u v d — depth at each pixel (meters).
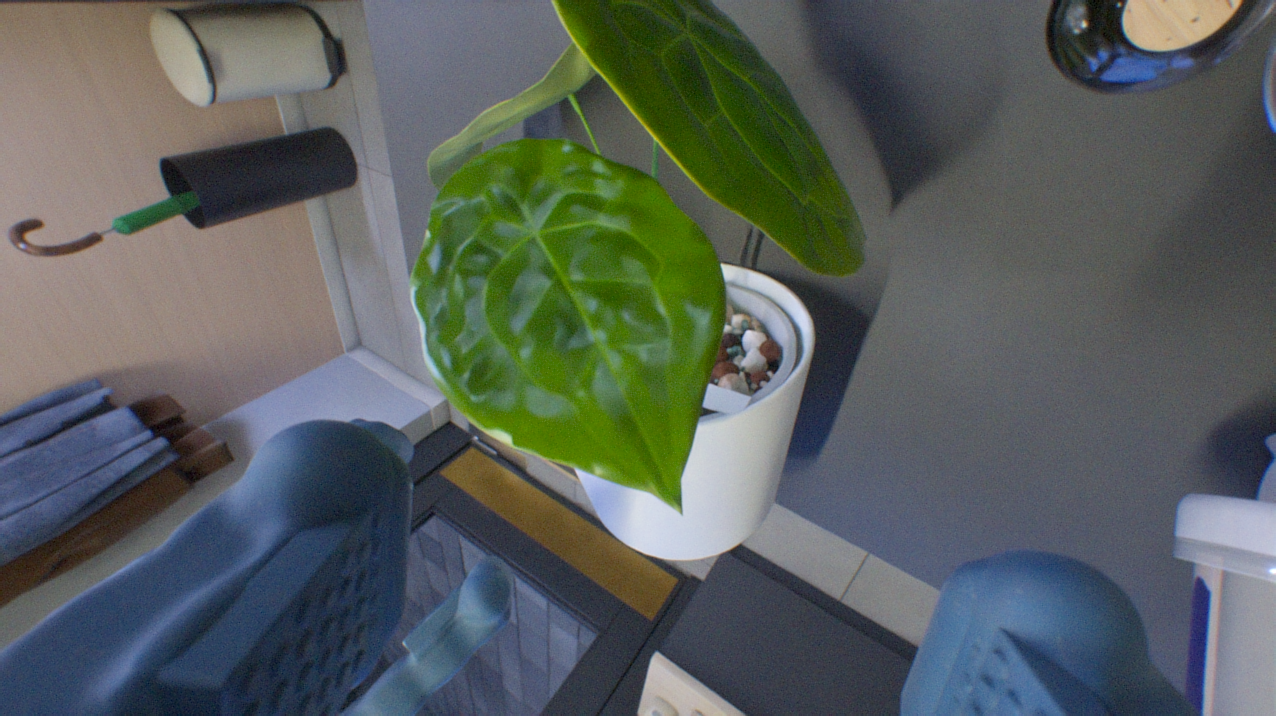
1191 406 0.208
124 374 1.739
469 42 0.322
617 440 0.127
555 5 0.114
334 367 2.324
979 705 0.069
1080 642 0.063
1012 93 0.195
